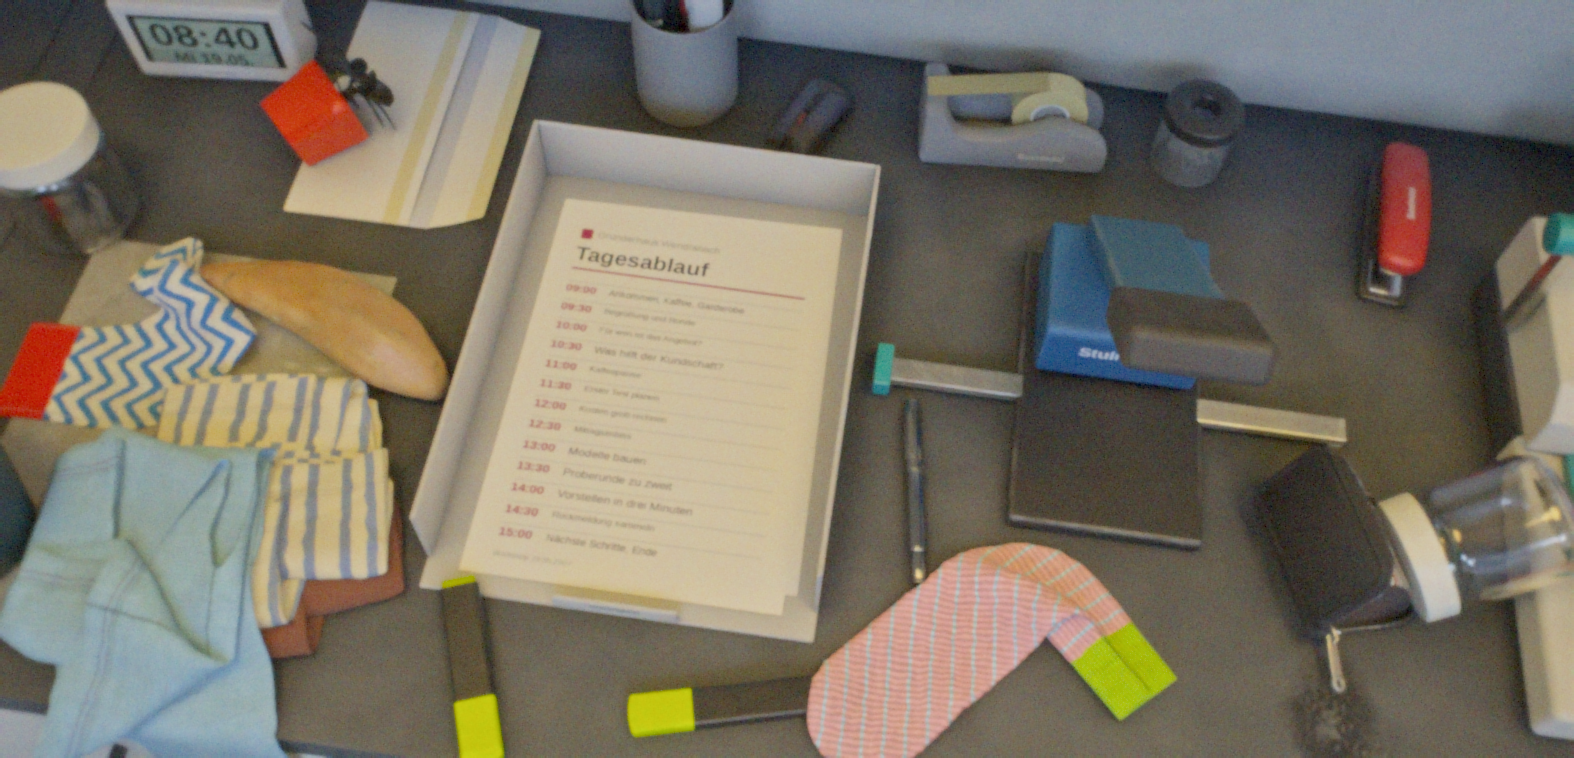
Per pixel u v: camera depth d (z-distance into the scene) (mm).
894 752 860
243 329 973
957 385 984
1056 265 967
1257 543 949
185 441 926
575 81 1133
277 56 1088
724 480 950
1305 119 1147
